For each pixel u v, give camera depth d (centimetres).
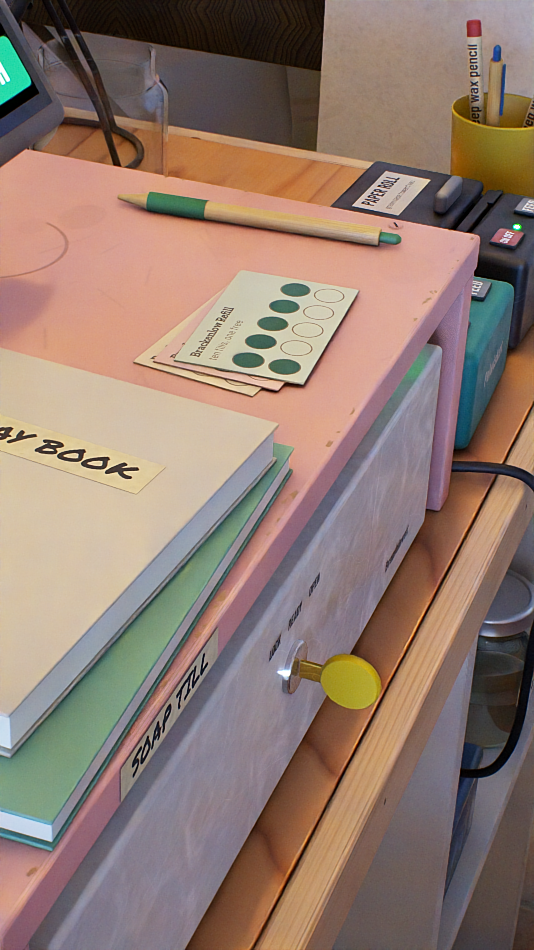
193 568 56.6
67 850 47.7
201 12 163.2
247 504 60.0
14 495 57.0
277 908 65.9
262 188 124.3
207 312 74.2
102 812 49.8
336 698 68.0
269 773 68.9
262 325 73.1
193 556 57.2
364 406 68.5
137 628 53.8
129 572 53.6
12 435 60.1
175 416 61.7
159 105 109.8
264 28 161.7
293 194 123.6
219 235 81.3
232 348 71.3
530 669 100.3
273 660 65.5
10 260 78.2
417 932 111.5
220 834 63.9
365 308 75.5
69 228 81.3
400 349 72.5
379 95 147.9
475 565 85.5
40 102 69.6
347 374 70.4
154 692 52.9
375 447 74.1
